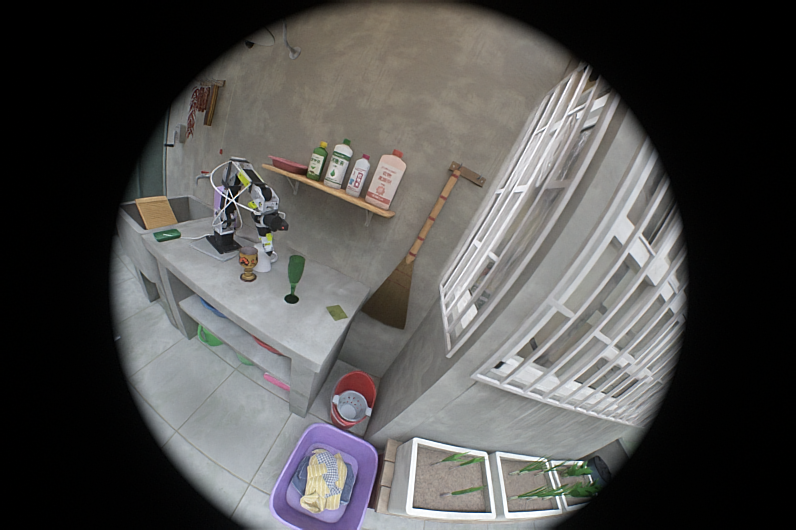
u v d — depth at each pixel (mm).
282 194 921
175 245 587
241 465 576
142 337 688
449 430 717
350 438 828
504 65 498
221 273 628
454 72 556
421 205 847
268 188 596
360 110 689
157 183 1259
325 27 493
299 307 706
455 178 721
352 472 767
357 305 887
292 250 1035
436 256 942
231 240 766
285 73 617
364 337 1270
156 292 906
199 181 950
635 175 225
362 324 1221
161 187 1329
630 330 496
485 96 583
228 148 827
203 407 678
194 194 1004
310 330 640
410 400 682
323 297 824
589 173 273
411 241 930
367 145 760
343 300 871
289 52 560
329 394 1153
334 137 759
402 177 804
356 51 554
